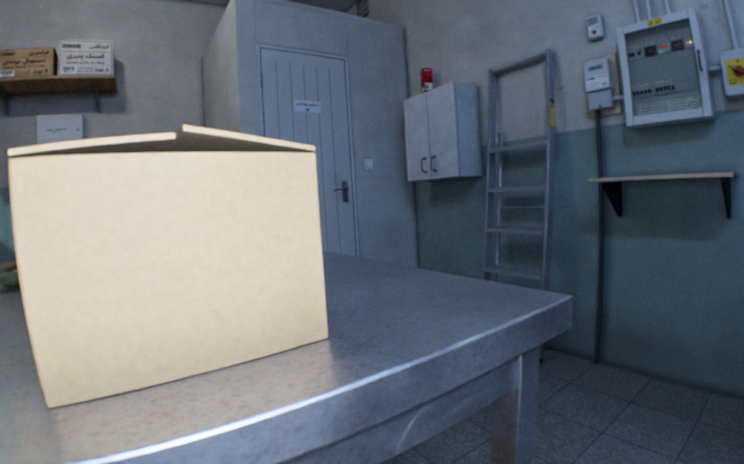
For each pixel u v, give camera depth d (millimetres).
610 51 1612
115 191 172
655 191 1526
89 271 166
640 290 1621
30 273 150
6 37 2284
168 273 188
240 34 2199
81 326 164
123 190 174
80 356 163
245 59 2227
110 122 2819
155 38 2960
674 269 1477
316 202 239
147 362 182
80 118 2574
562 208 1951
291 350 230
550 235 1884
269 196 220
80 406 159
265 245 220
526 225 2160
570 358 1901
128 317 177
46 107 2536
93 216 166
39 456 116
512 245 2259
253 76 2261
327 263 553
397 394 198
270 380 190
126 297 176
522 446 309
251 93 2260
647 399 1387
